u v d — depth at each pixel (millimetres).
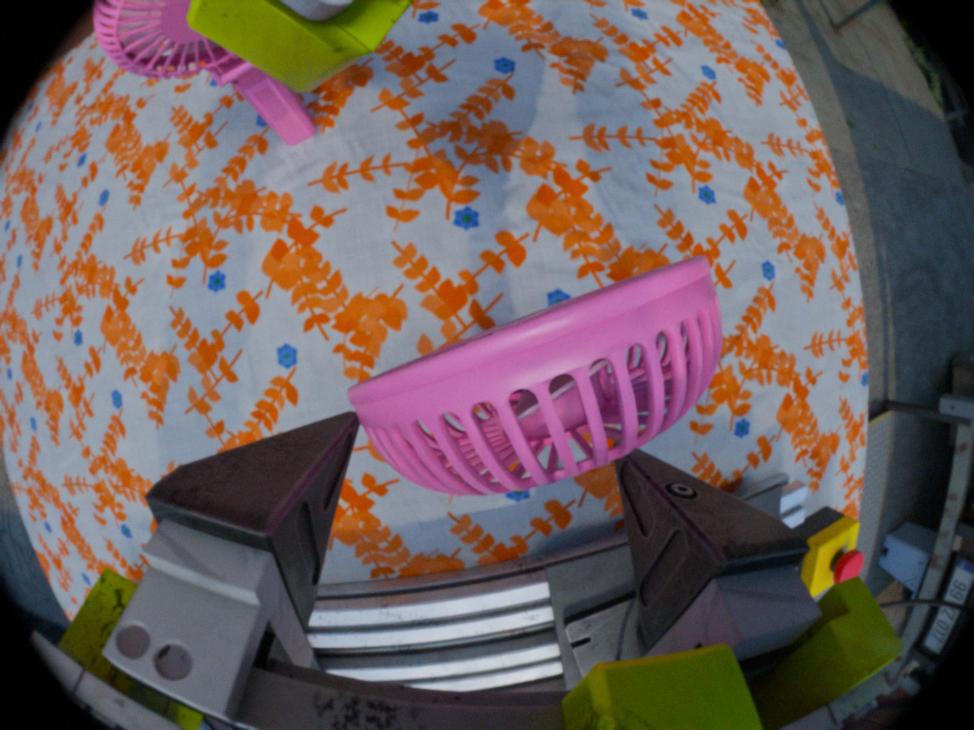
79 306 245
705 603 58
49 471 249
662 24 271
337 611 245
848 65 1078
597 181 278
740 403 301
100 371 252
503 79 266
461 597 252
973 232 1248
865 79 1092
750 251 292
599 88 272
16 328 232
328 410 274
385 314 273
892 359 1183
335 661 259
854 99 1090
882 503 1196
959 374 1029
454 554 290
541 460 289
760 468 308
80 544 258
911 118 1138
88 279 244
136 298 253
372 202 266
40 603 928
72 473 253
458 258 274
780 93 285
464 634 253
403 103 262
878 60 1097
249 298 263
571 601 251
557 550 293
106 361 253
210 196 253
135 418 259
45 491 249
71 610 258
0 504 874
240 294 263
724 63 279
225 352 264
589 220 280
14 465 240
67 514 254
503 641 281
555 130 273
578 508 295
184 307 258
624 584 254
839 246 301
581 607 252
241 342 265
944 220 1196
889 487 1240
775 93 285
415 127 264
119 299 250
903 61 1119
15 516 897
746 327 296
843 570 243
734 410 300
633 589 255
